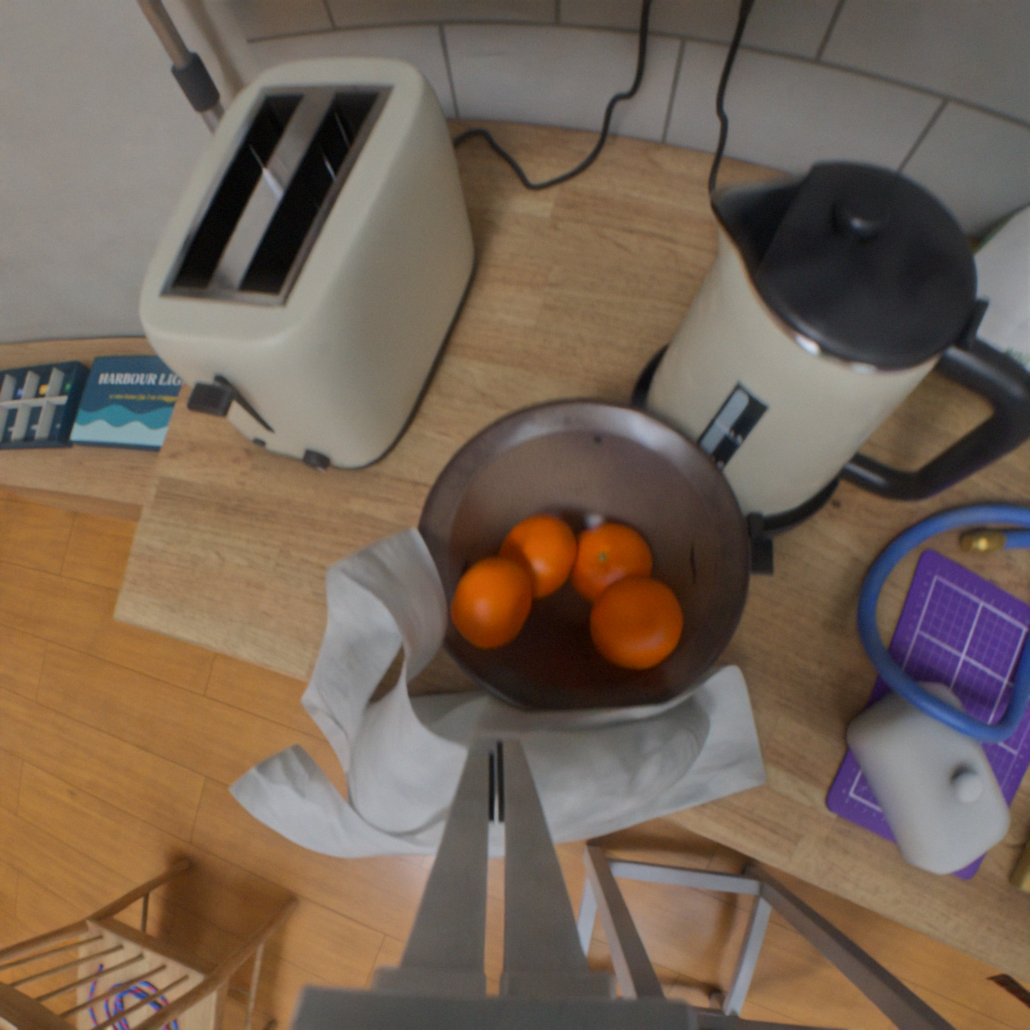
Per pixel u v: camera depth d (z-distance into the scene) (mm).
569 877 1350
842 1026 1179
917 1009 534
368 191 234
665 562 306
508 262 371
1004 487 282
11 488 1255
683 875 1135
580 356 376
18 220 608
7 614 1748
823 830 391
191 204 264
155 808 1688
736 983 1134
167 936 1773
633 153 310
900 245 140
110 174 500
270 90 229
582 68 257
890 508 323
